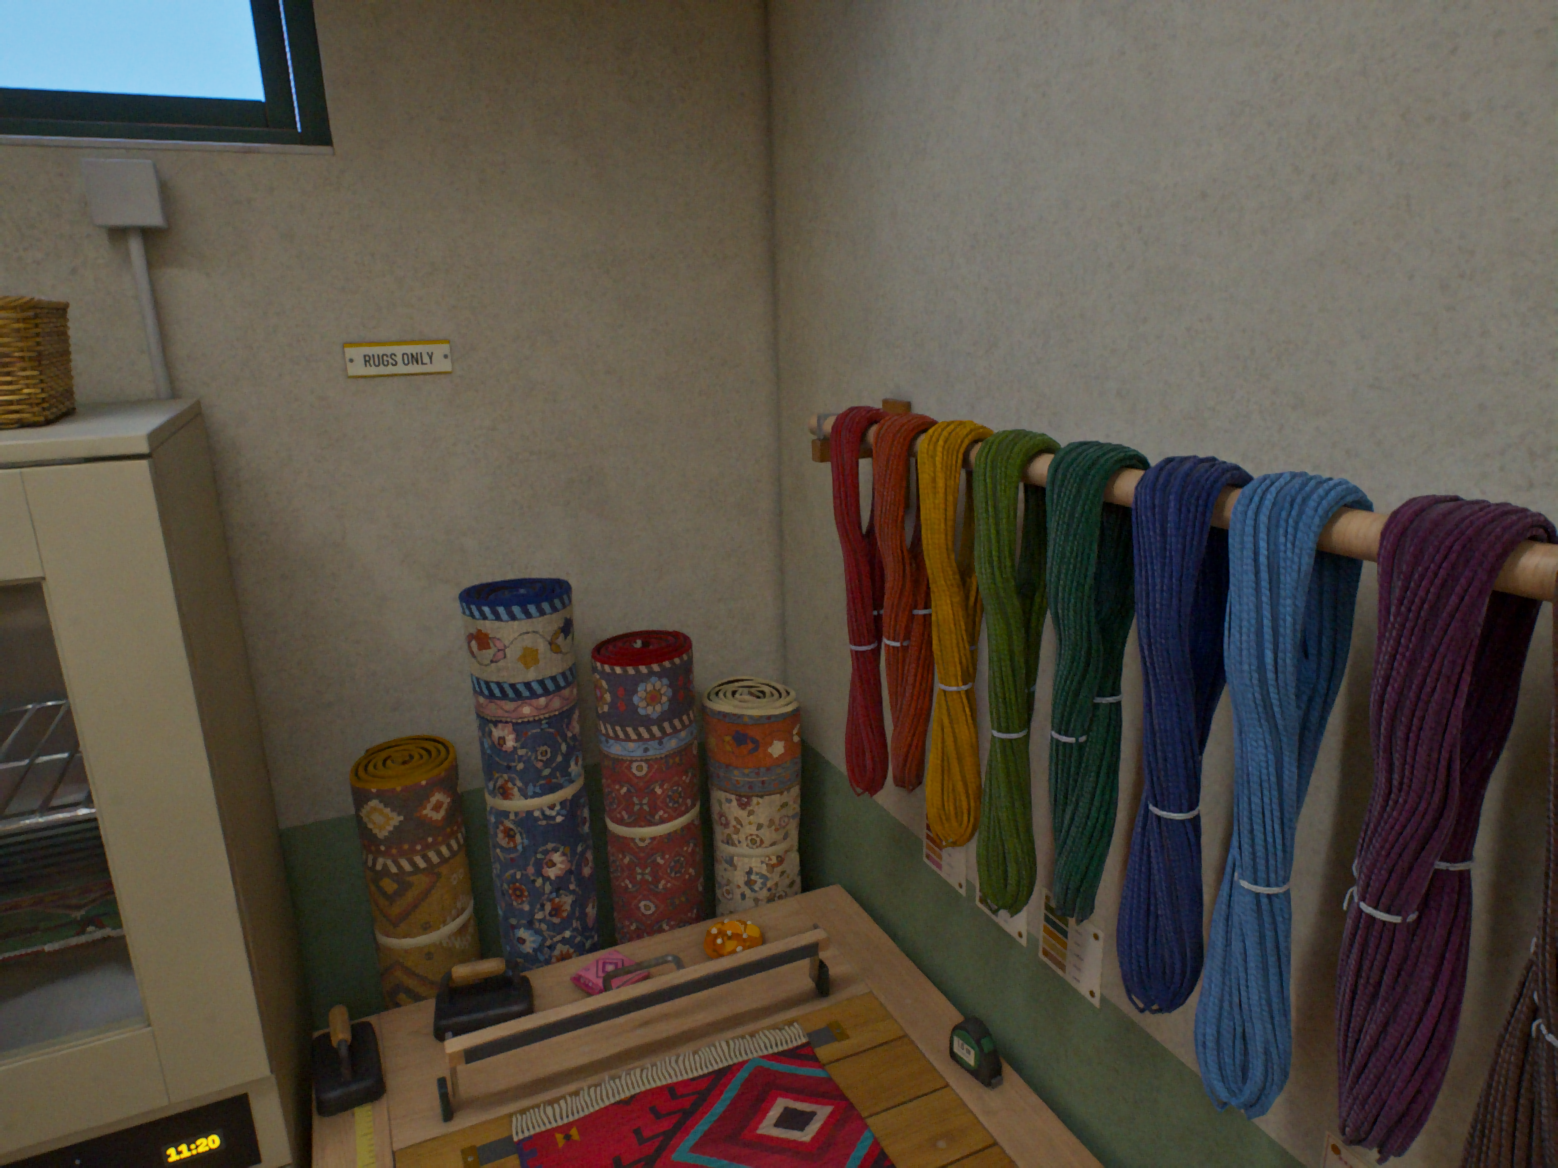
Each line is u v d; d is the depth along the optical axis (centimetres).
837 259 148.9
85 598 94.1
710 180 161.7
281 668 152.5
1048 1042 126.7
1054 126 103.2
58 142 126.6
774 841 171.1
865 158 137.8
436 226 146.8
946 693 112.3
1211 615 81.5
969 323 121.2
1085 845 94.6
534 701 147.5
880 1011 142.7
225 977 107.9
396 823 143.3
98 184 124.5
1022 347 112.7
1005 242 112.9
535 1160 118.6
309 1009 161.3
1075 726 93.4
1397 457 74.7
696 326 166.5
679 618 178.0
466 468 156.7
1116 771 93.0
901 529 115.7
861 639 130.8
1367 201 74.1
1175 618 77.7
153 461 96.3
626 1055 135.6
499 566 162.6
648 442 167.9
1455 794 61.2
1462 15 66.5
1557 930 56.0
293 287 141.1
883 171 134.1
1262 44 80.2
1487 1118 62.4
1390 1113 67.7
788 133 157.8
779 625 186.9
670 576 175.4
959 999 145.8
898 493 114.5
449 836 149.3
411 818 143.9
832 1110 124.8
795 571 178.6
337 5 135.3
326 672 155.4
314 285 142.1
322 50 135.8
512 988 144.2
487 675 146.0
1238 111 83.1
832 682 170.8
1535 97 63.3
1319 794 85.0
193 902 104.7
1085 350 103.5
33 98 130.3
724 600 180.9
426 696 162.7
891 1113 124.6
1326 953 86.5
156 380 133.7
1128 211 95.6
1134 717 104.3
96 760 97.7
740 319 169.4
